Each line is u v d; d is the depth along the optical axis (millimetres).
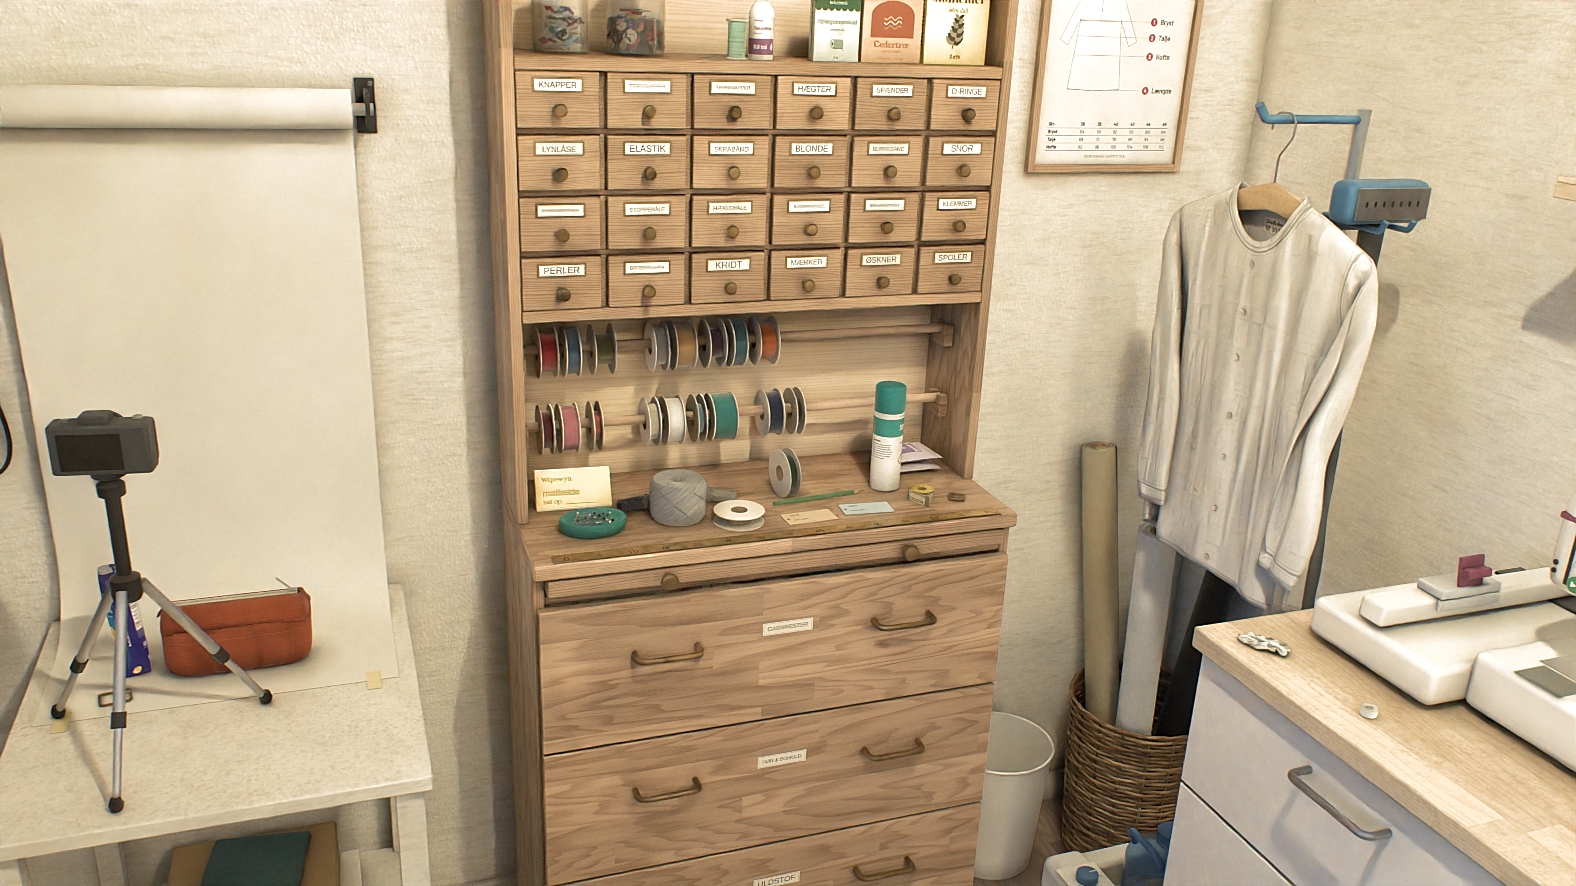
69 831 1483
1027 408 2465
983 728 2230
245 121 1750
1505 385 1946
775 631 2008
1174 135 2365
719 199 1902
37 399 1823
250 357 1905
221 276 1853
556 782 1962
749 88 1859
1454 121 1995
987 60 2033
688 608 1939
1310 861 1549
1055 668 2718
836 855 2211
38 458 1877
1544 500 1899
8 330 1807
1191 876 1778
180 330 1858
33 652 1968
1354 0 2166
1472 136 1966
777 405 2144
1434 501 2091
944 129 1991
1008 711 2713
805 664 2050
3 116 1647
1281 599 1892
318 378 1950
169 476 1922
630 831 2041
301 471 1988
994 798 2480
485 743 2298
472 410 2082
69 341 1812
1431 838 1368
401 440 2058
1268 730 1602
